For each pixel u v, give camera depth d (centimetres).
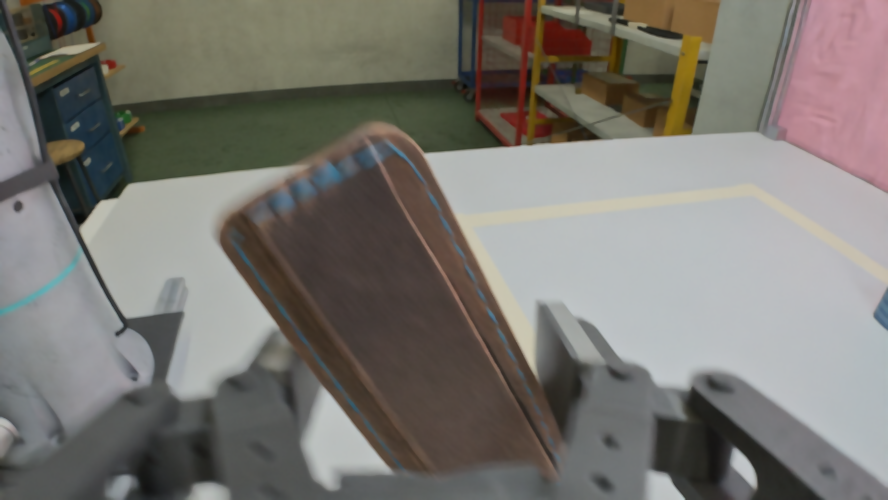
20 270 27.8
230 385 9.3
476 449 12.7
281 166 297.4
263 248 10.0
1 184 25.5
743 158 90.6
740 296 53.6
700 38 138.9
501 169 83.5
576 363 10.4
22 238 27.6
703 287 55.1
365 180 9.9
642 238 64.5
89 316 33.6
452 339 11.5
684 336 48.1
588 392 9.0
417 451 12.1
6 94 25.5
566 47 280.1
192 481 8.9
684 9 162.2
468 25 427.3
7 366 28.7
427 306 11.1
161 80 393.2
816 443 7.2
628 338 48.0
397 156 10.4
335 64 420.3
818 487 6.3
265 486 6.0
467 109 399.6
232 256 9.8
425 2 409.6
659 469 9.4
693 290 54.7
